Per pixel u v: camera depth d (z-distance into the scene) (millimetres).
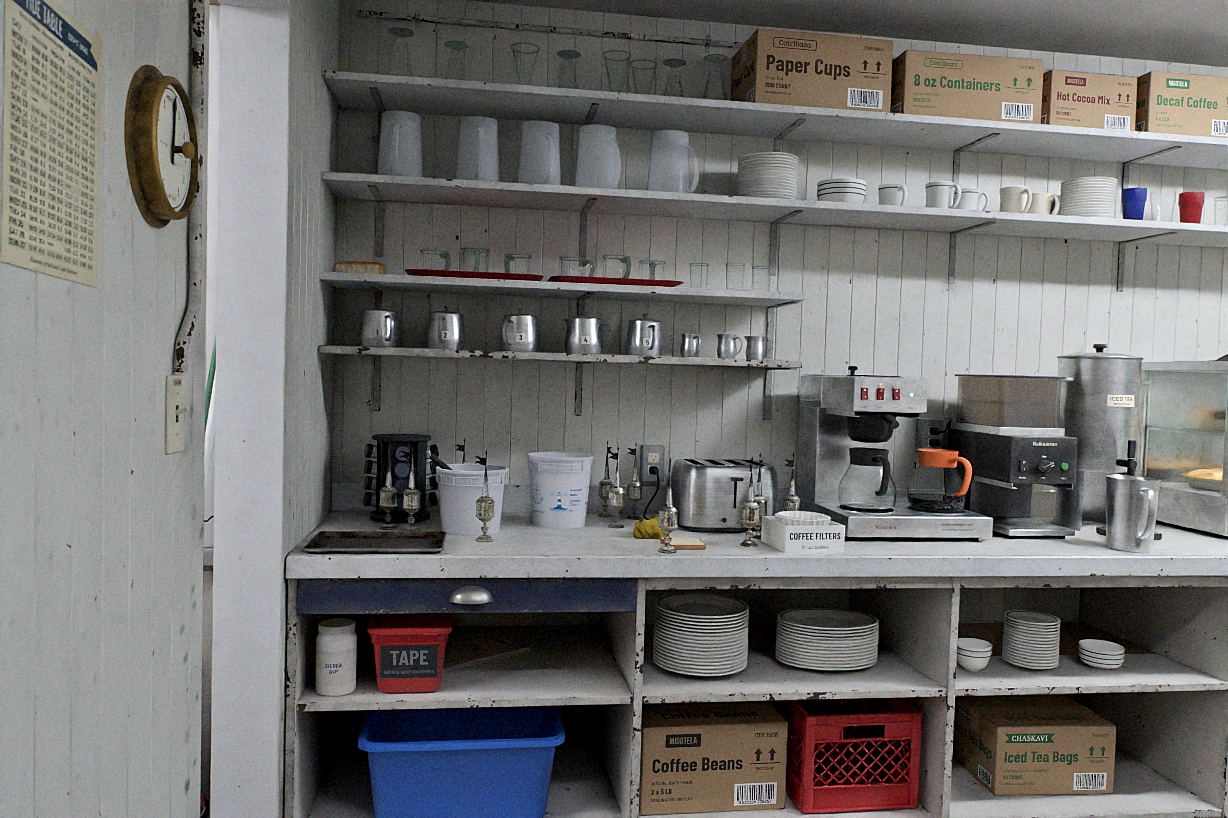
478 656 2559
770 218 2908
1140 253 3183
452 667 2468
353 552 2188
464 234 2846
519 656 2608
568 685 2379
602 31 2861
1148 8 2724
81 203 1011
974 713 2746
